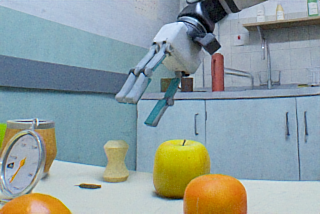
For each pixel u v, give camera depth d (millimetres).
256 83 2301
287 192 365
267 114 1626
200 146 387
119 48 1830
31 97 1200
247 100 1681
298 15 2343
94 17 1652
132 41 1969
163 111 490
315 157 1488
